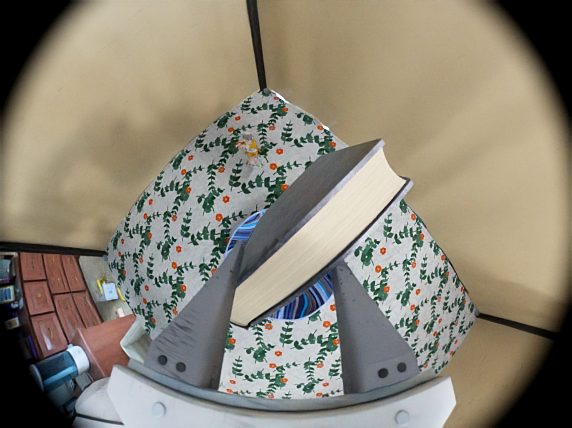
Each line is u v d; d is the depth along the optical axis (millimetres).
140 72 228
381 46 195
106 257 459
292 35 298
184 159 541
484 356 238
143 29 151
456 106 170
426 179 365
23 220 134
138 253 473
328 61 321
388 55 202
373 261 464
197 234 487
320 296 408
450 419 168
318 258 107
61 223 242
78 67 111
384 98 299
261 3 237
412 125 293
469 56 96
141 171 454
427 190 381
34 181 136
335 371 389
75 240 312
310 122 561
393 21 136
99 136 245
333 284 106
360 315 72
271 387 378
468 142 195
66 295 815
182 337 57
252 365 400
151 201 512
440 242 445
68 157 196
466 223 305
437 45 121
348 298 82
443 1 67
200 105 467
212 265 468
